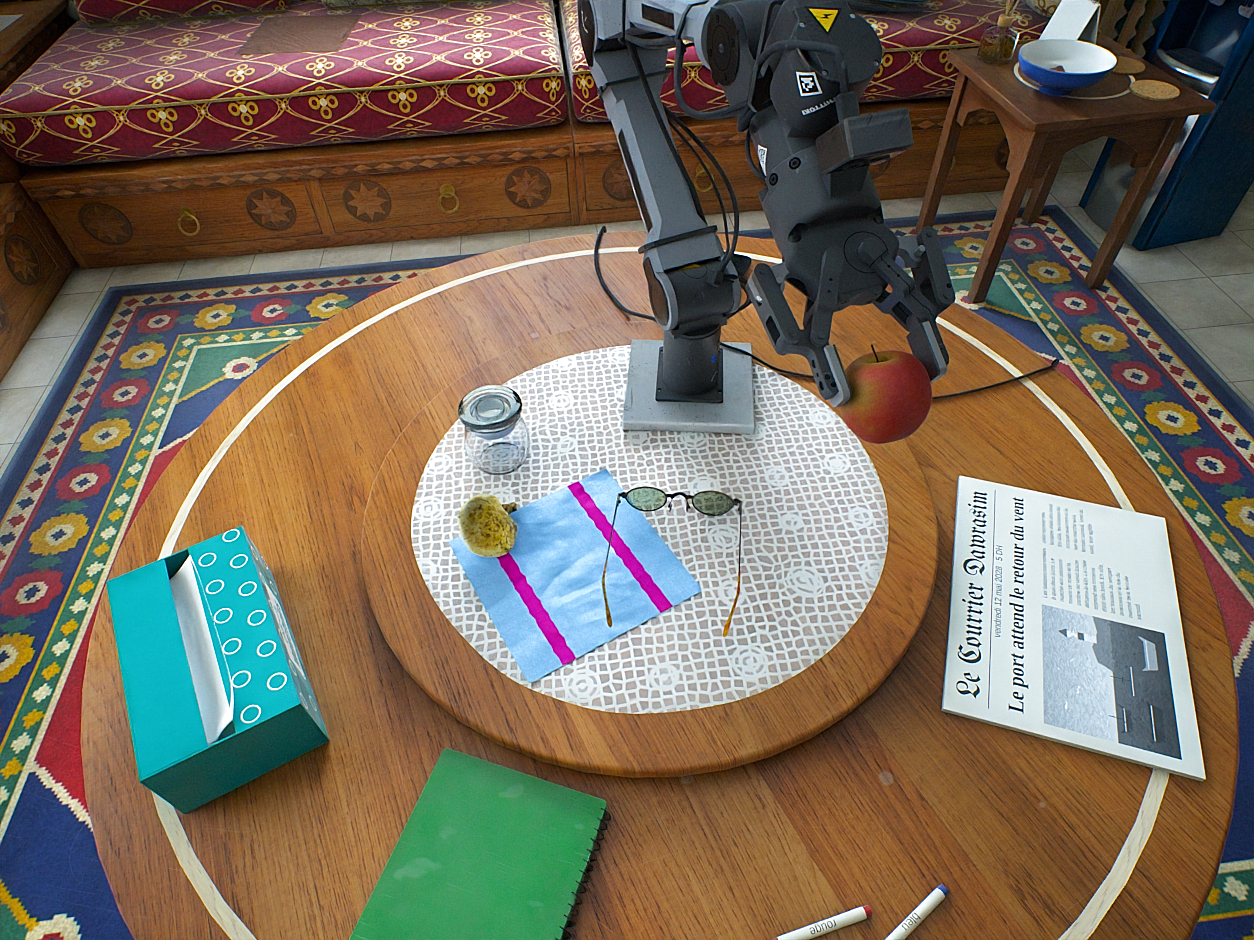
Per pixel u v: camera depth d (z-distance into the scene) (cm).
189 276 218.4
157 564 72.0
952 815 62.5
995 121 218.7
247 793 65.1
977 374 97.9
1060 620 73.5
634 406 89.0
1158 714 67.0
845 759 65.8
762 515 79.9
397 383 99.6
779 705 66.1
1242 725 123.7
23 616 143.5
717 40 56.4
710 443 86.9
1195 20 191.2
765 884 59.5
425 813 62.6
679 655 69.4
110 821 63.8
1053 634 72.5
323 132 200.7
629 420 87.5
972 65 182.0
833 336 103.6
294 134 200.2
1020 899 58.3
